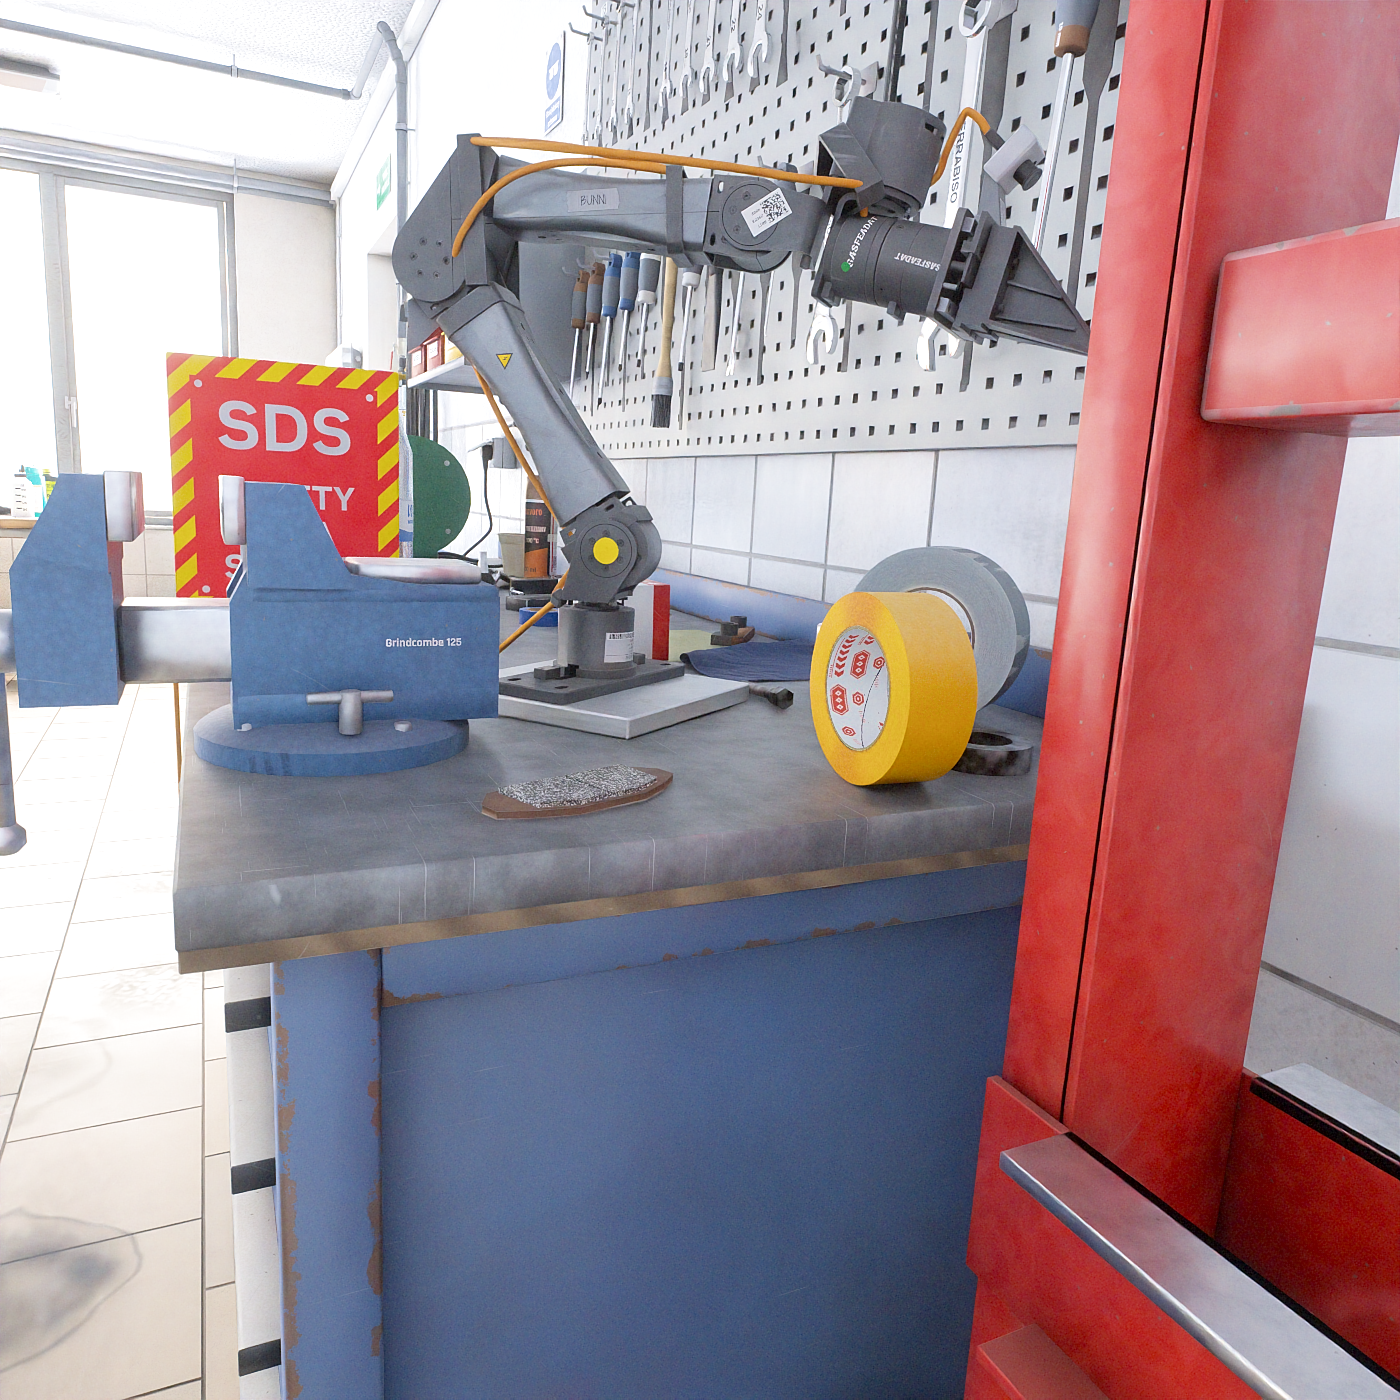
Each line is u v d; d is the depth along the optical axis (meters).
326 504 1.268
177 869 0.462
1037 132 0.912
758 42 1.274
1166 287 0.382
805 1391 0.779
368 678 0.658
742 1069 0.693
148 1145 1.626
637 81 1.718
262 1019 0.581
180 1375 1.216
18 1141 1.620
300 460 1.247
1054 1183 0.401
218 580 1.239
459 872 0.492
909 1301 0.810
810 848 0.579
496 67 2.580
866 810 0.607
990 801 0.640
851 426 1.189
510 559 2.056
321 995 0.506
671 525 1.706
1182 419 0.388
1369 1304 0.439
